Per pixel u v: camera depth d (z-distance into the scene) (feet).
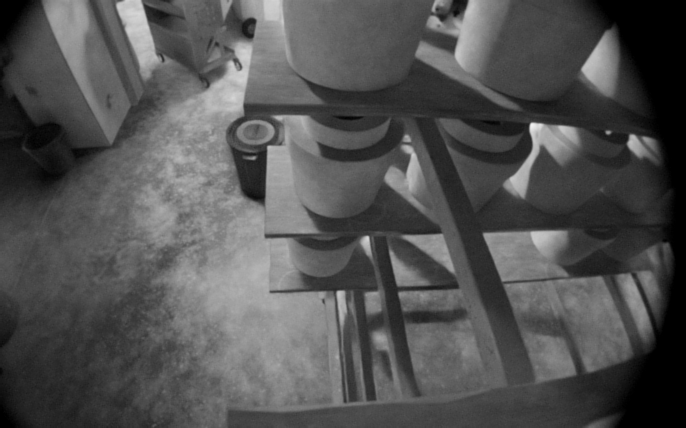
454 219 0.897
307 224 1.785
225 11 7.545
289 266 2.524
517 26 1.007
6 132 6.153
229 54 8.631
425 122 1.148
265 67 1.227
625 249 2.530
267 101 1.097
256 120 5.580
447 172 1.004
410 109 1.130
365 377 2.122
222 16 7.568
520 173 1.937
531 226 1.847
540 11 0.924
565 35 0.947
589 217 1.914
